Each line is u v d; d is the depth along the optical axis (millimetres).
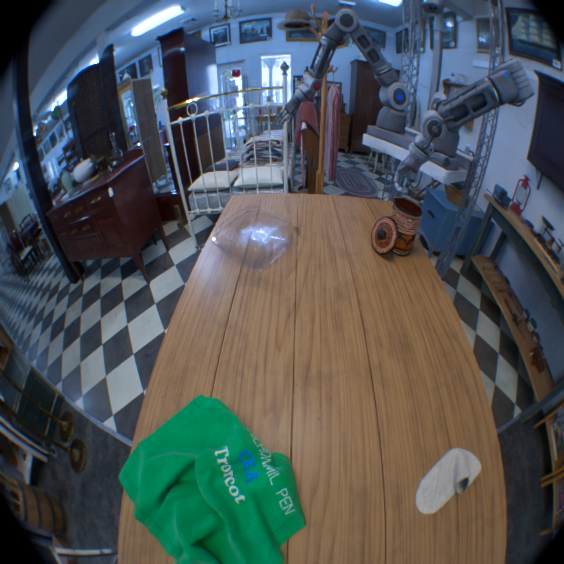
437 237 1693
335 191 2790
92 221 1160
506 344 1120
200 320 458
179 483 232
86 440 694
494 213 1166
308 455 284
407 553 147
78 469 528
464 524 142
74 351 1093
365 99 3455
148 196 1491
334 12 2457
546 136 440
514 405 777
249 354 407
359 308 482
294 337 456
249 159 2102
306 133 1734
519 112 730
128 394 983
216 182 1488
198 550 145
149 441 271
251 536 185
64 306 1404
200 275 557
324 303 491
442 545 133
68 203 1012
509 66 127
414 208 576
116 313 1398
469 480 182
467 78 1302
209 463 250
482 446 231
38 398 533
